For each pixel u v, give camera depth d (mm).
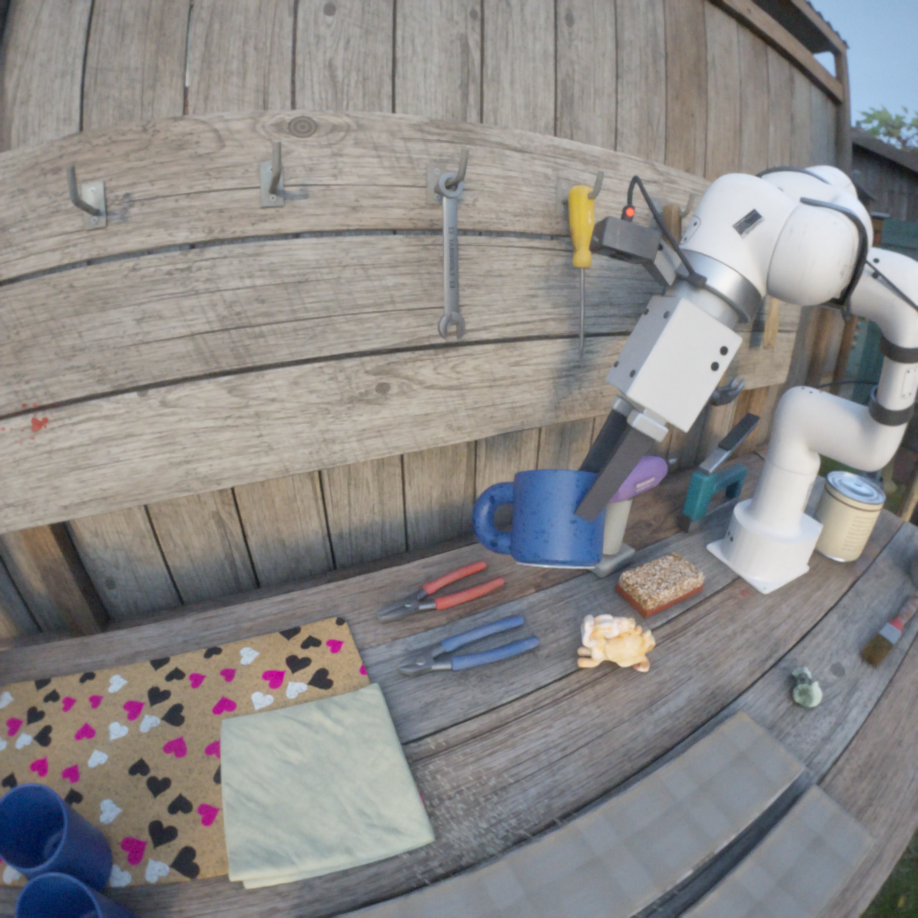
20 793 204
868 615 488
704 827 273
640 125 749
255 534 749
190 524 688
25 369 324
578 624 533
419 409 538
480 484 926
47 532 539
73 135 265
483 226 479
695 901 224
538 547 366
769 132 906
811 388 508
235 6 406
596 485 348
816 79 887
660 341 300
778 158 956
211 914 215
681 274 296
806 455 515
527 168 471
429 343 511
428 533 917
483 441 886
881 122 15655
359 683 447
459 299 505
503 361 563
